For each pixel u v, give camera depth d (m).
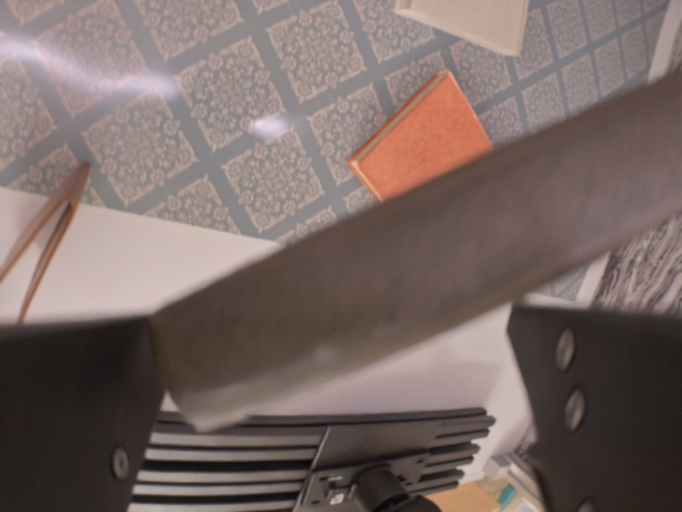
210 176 0.396
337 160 0.446
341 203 0.465
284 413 0.532
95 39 0.309
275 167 0.421
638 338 0.052
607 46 0.567
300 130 0.418
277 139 0.412
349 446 0.537
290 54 0.387
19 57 0.285
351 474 0.545
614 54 0.580
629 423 0.052
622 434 0.054
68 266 0.364
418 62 0.445
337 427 0.516
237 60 0.369
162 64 0.343
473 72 0.478
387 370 0.582
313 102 0.414
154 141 0.363
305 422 0.531
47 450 0.058
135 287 0.400
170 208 0.390
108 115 0.338
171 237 0.400
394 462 0.575
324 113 0.422
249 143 0.402
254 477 0.496
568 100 0.563
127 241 0.383
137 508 0.439
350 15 0.396
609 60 0.579
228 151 0.396
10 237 0.330
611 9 0.547
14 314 0.352
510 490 2.568
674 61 0.648
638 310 0.066
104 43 0.314
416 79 0.451
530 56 0.507
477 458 0.785
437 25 0.435
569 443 0.072
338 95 0.422
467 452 0.682
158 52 0.337
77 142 0.333
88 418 0.071
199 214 0.404
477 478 0.827
